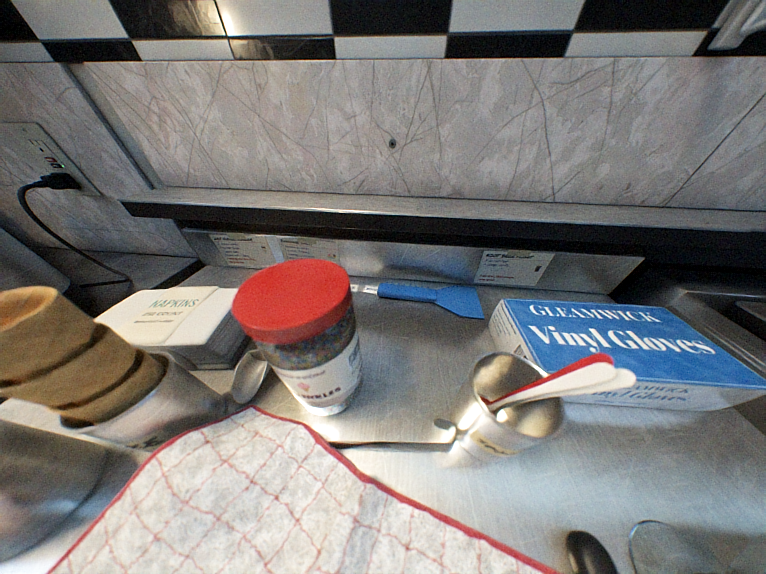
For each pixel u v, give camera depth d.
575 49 0.231
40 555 0.157
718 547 0.164
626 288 0.434
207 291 0.296
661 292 0.365
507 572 0.151
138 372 0.156
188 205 0.318
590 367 0.150
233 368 0.277
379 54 0.249
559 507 0.180
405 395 0.252
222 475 0.163
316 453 0.190
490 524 0.172
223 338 0.260
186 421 0.190
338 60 0.253
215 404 0.222
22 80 0.302
